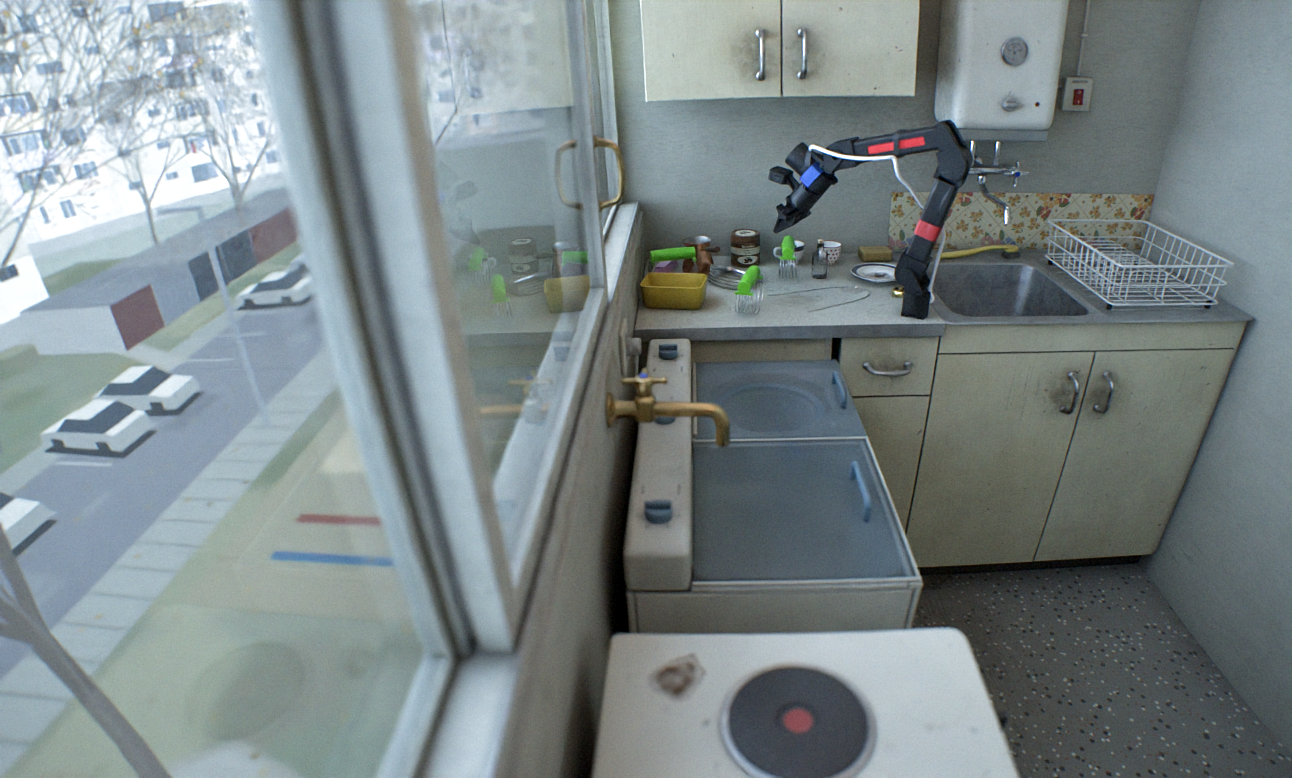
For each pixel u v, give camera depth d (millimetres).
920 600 1882
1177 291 1559
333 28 358
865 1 1417
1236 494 1503
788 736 660
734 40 1485
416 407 460
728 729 677
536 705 574
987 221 1883
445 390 451
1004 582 1902
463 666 565
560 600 694
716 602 977
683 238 1995
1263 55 1382
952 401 1617
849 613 970
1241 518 1485
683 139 1861
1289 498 1349
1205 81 1558
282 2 329
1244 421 1480
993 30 1482
